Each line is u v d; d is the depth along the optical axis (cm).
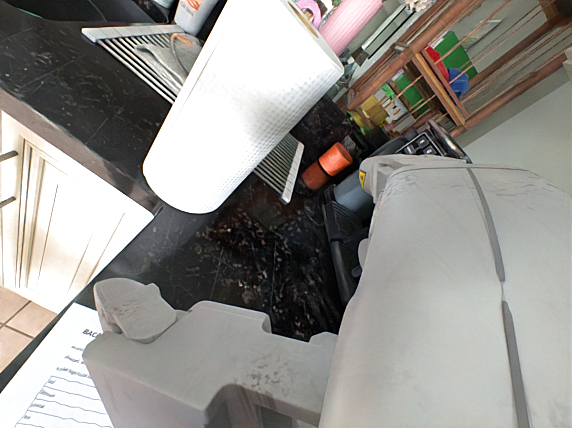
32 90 30.4
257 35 21.0
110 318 6.5
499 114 92.7
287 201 57.5
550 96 79.6
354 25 71.1
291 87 23.7
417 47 78.3
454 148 41.8
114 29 46.6
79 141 31.3
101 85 38.3
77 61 37.6
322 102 80.9
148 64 47.5
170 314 6.1
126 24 51.3
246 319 5.8
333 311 48.4
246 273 38.6
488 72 101.4
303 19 26.3
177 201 34.7
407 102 125.7
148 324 5.8
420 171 6.0
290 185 61.6
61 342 20.8
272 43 21.0
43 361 19.6
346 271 53.4
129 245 28.9
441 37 115.9
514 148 77.8
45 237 51.3
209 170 30.8
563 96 75.8
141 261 28.9
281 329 37.5
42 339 20.2
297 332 39.4
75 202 42.2
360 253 16.7
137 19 67.5
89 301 23.6
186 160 30.1
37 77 31.8
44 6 61.7
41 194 43.6
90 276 59.5
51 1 61.4
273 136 28.9
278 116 26.3
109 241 48.7
